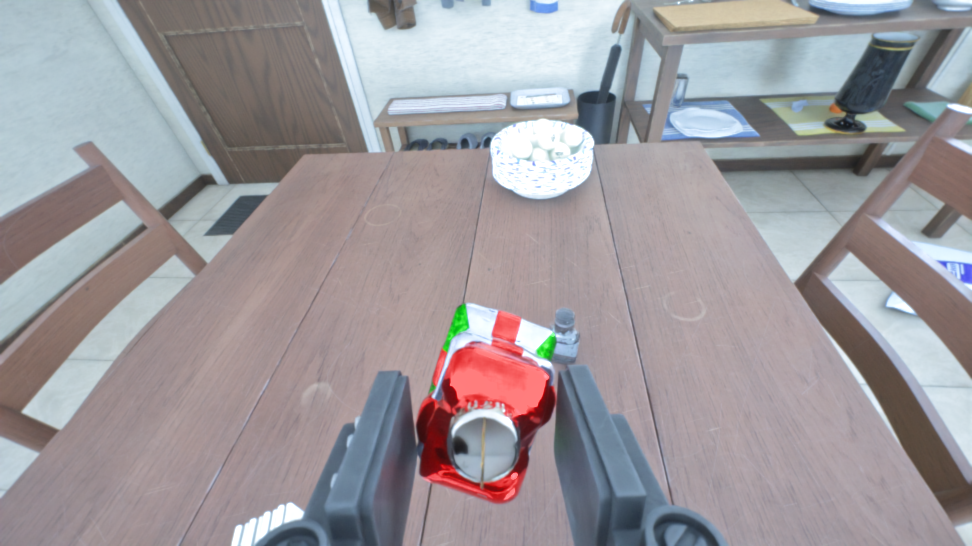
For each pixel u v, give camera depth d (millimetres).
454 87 1899
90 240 1788
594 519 70
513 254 582
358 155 858
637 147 788
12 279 1521
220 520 351
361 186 760
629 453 82
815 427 370
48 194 574
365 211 696
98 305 630
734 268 527
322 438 399
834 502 325
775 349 433
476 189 720
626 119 1856
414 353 466
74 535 352
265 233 670
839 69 1712
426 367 451
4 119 1496
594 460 72
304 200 739
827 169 2022
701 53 1713
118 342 1534
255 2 1707
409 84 1907
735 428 375
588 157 634
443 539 328
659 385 413
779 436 367
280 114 2067
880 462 344
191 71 1949
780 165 2028
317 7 1700
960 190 479
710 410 389
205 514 356
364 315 517
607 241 587
